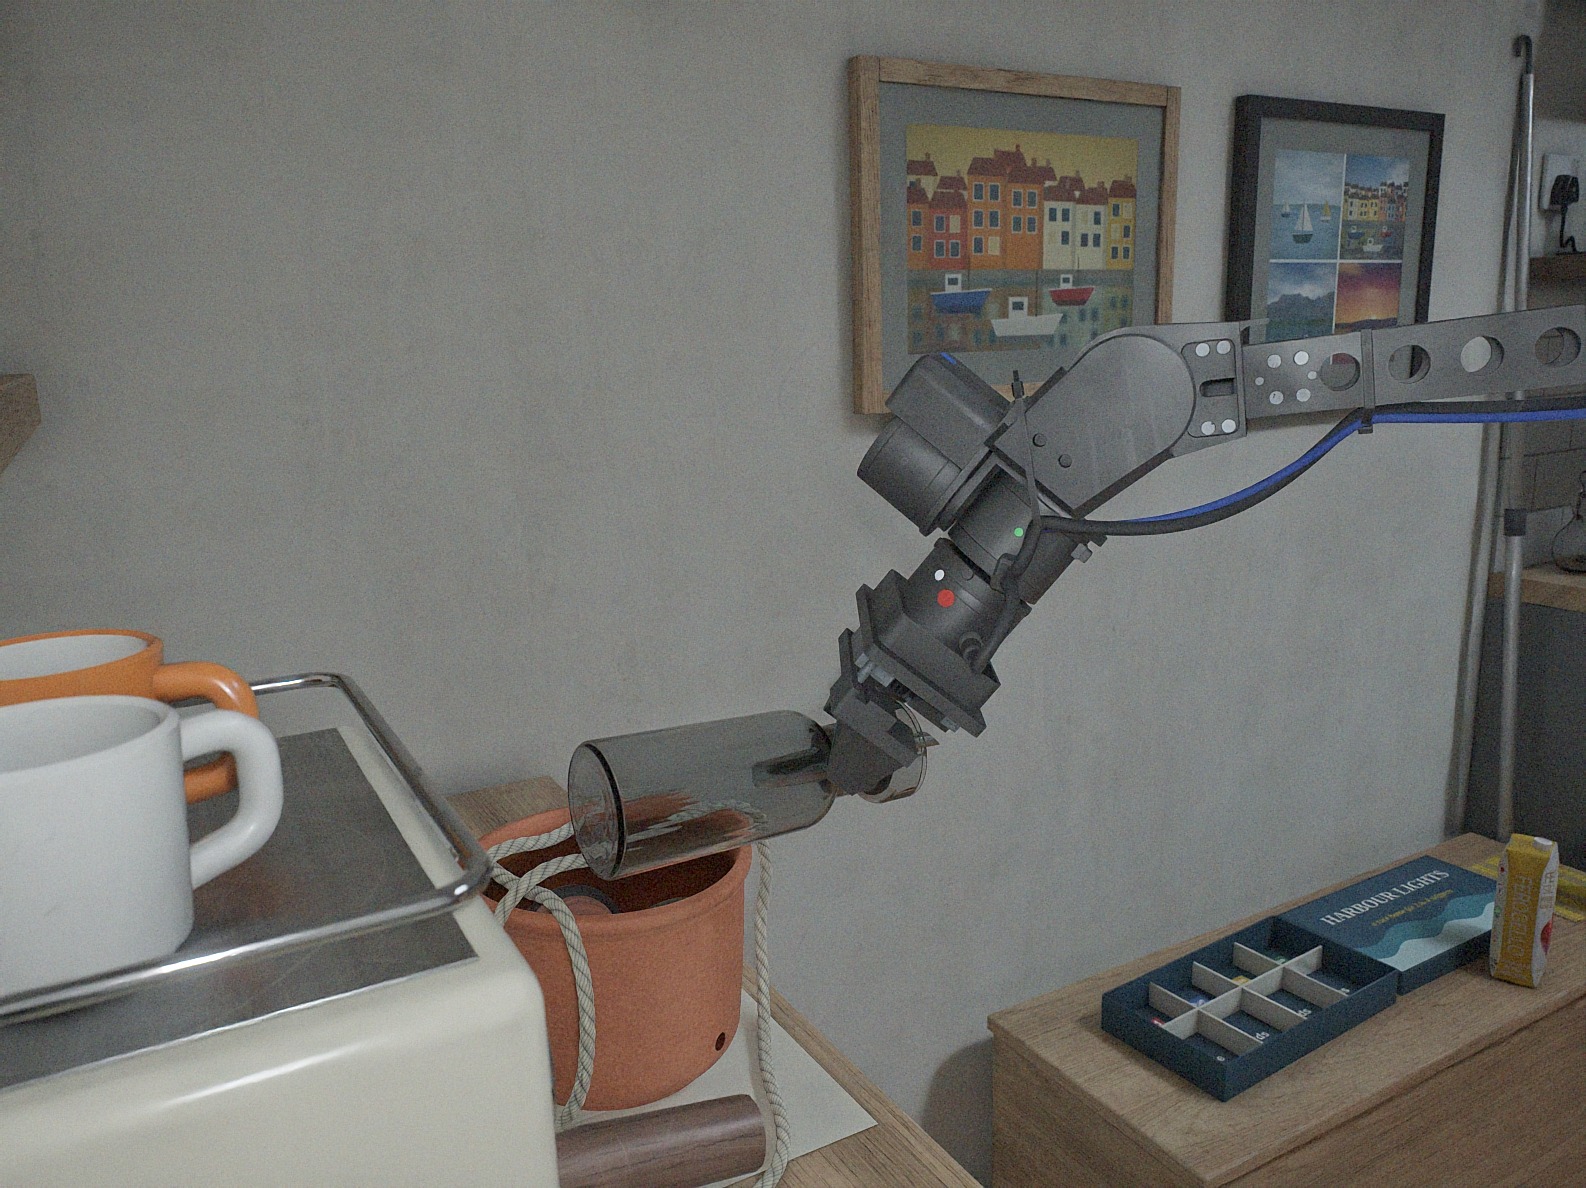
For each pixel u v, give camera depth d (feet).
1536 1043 5.306
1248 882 6.242
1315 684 6.235
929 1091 5.362
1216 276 5.374
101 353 3.308
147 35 3.234
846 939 4.975
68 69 3.161
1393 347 1.669
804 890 4.824
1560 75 6.378
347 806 1.234
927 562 1.968
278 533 3.614
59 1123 0.763
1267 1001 5.072
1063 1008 5.260
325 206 3.523
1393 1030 5.032
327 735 1.458
